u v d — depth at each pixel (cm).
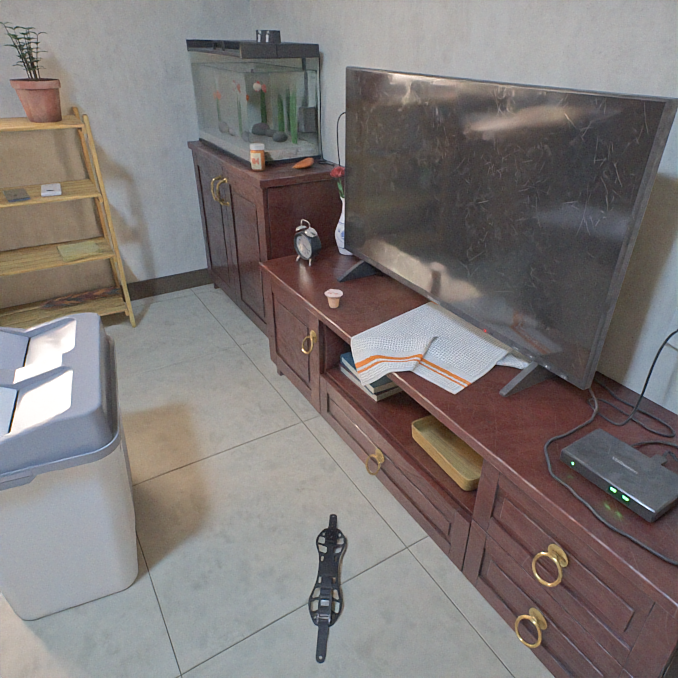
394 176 146.6
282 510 150.1
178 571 133.3
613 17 105.4
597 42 109.2
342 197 183.0
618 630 89.1
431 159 131.9
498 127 111.7
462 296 135.2
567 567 94.8
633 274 115.0
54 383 111.3
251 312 229.5
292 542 140.8
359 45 176.3
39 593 118.1
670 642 80.1
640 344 117.9
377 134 148.3
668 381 114.7
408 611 124.7
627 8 102.8
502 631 120.9
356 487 158.0
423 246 143.5
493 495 107.0
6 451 97.5
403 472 138.3
